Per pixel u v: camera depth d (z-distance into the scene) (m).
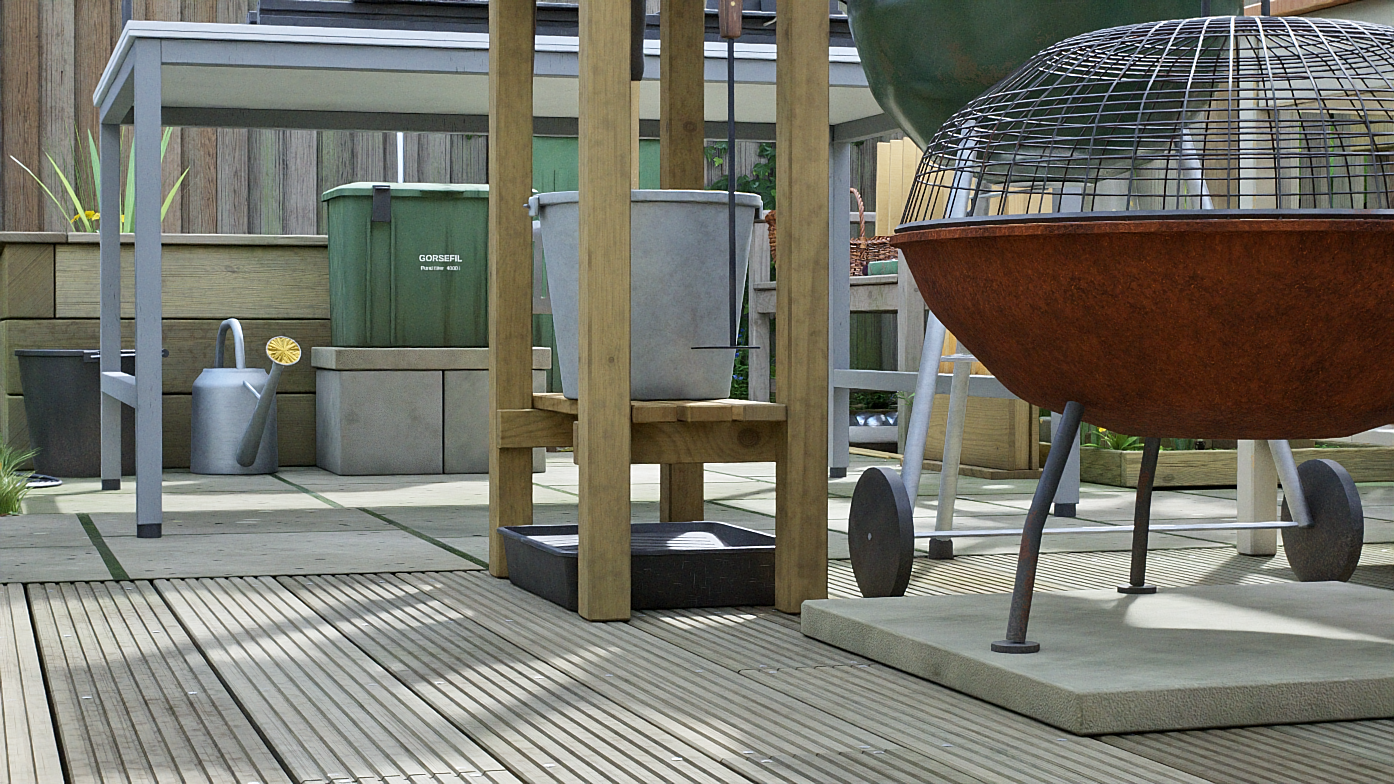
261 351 5.048
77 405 4.661
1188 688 1.737
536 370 4.858
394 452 4.773
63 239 4.903
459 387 4.809
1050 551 3.145
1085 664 1.841
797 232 2.443
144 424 3.312
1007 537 3.357
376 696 1.900
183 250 4.995
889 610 2.196
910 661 2.015
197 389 4.805
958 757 1.645
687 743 1.704
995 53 2.569
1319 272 1.796
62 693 1.914
